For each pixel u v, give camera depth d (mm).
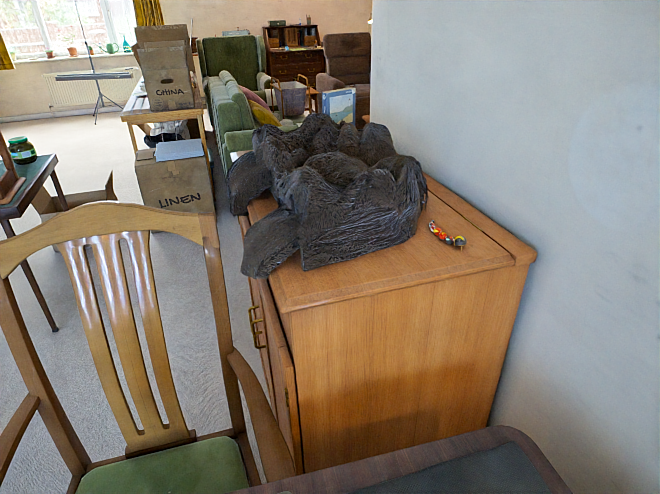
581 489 807
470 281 795
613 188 638
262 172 1007
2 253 802
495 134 880
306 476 652
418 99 1164
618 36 588
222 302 936
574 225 722
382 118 1418
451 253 798
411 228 873
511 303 863
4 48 5446
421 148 1196
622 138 609
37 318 2177
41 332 2082
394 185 771
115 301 880
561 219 747
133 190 3633
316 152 1008
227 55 4898
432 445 691
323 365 793
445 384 936
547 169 759
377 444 976
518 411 963
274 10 6284
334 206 735
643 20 550
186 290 2355
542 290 824
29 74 5798
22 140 2151
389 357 836
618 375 684
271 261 758
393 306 769
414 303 781
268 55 6247
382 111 1409
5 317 826
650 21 542
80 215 831
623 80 592
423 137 1174
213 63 4893
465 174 1010
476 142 947
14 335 839
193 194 2892
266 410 858
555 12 682
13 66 5574
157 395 1730
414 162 914
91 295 868
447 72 1008
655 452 640
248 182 1005
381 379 863
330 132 1059
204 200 2937
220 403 1688
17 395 1744
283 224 793
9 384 1797
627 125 599
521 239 858
